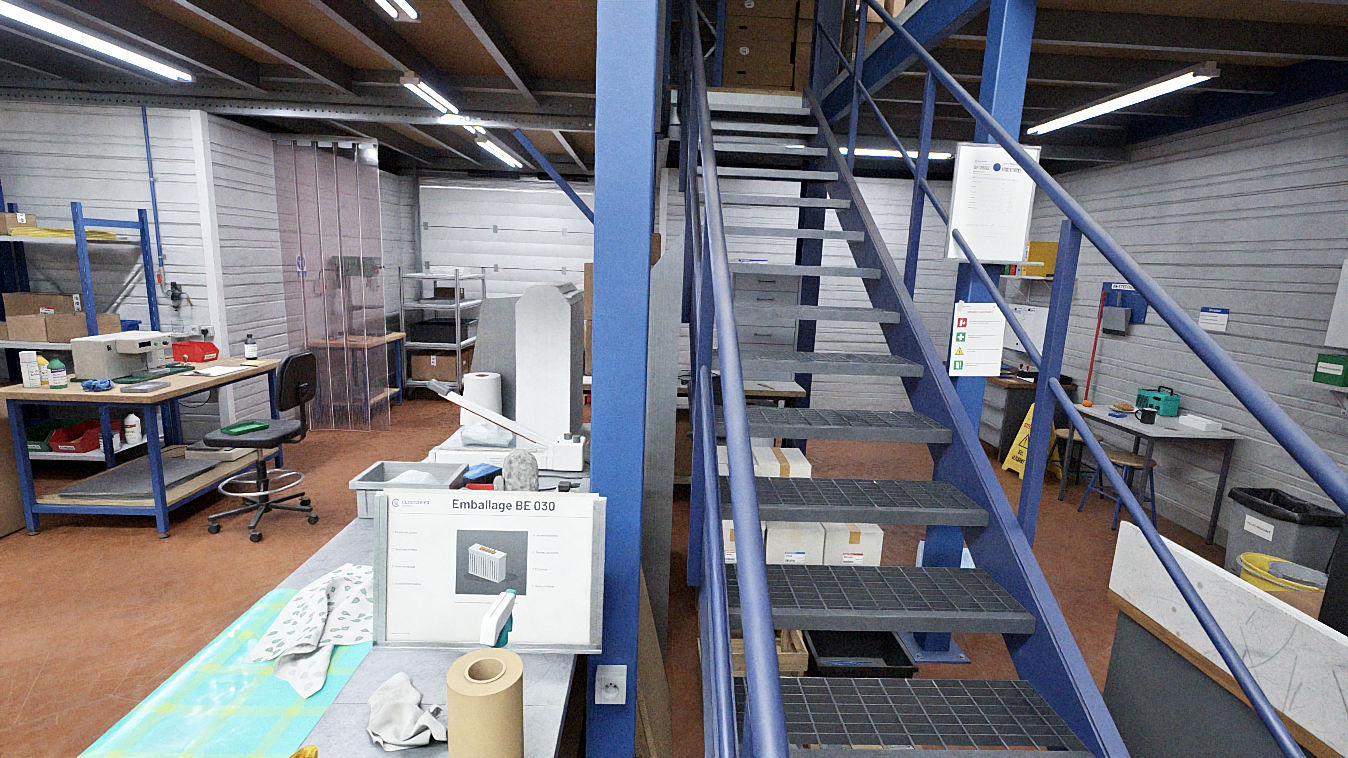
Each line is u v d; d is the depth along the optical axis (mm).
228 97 4470
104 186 4473
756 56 6635
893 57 3287
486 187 7902
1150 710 1747
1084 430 1641
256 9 3384
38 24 3025
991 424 5655
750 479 963
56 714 2199
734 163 7281
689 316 2791
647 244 1284
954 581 1911
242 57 4239
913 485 2194
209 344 4418
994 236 2409
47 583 3023
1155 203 4650
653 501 2489
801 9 6537
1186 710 1632
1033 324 6051
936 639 2740
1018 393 5435
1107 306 5033
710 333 1728
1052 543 3948
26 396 3301
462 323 7321
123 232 4536
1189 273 4320
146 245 4509
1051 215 5867
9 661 2461
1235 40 3038
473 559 1215
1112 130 4864
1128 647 1833
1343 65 3327
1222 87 3655
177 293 4577
